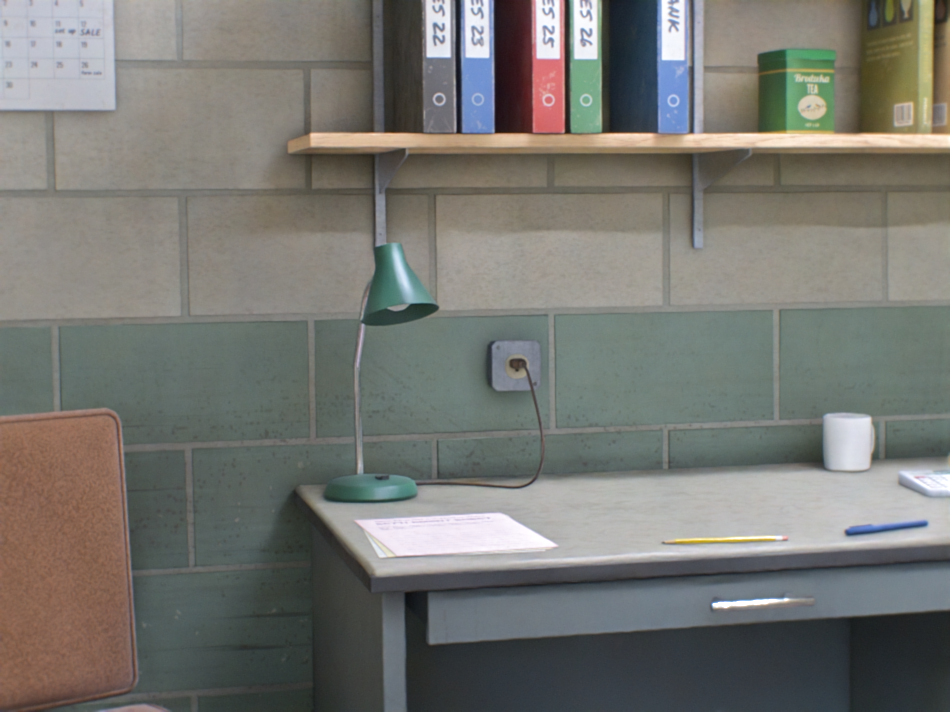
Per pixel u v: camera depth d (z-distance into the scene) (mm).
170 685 2863
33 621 2528
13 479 2520
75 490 2578
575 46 2649
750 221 3033
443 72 2606
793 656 3042
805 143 2755
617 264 2984
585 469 2999
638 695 2982
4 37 2717
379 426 2910
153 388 2820
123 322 2804
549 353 2970
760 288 3047
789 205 3047
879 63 2958
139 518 2831
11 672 2508
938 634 2753
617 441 3008
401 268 2624
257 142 2828
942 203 3114
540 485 2830
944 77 2864
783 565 2290
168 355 2821
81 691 2582
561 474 2949
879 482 2825
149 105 2785
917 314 3120
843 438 2926
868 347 3103
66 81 2743
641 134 2693
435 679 2897
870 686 2992
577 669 2953
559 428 2985
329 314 2879
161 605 2850
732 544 2306
